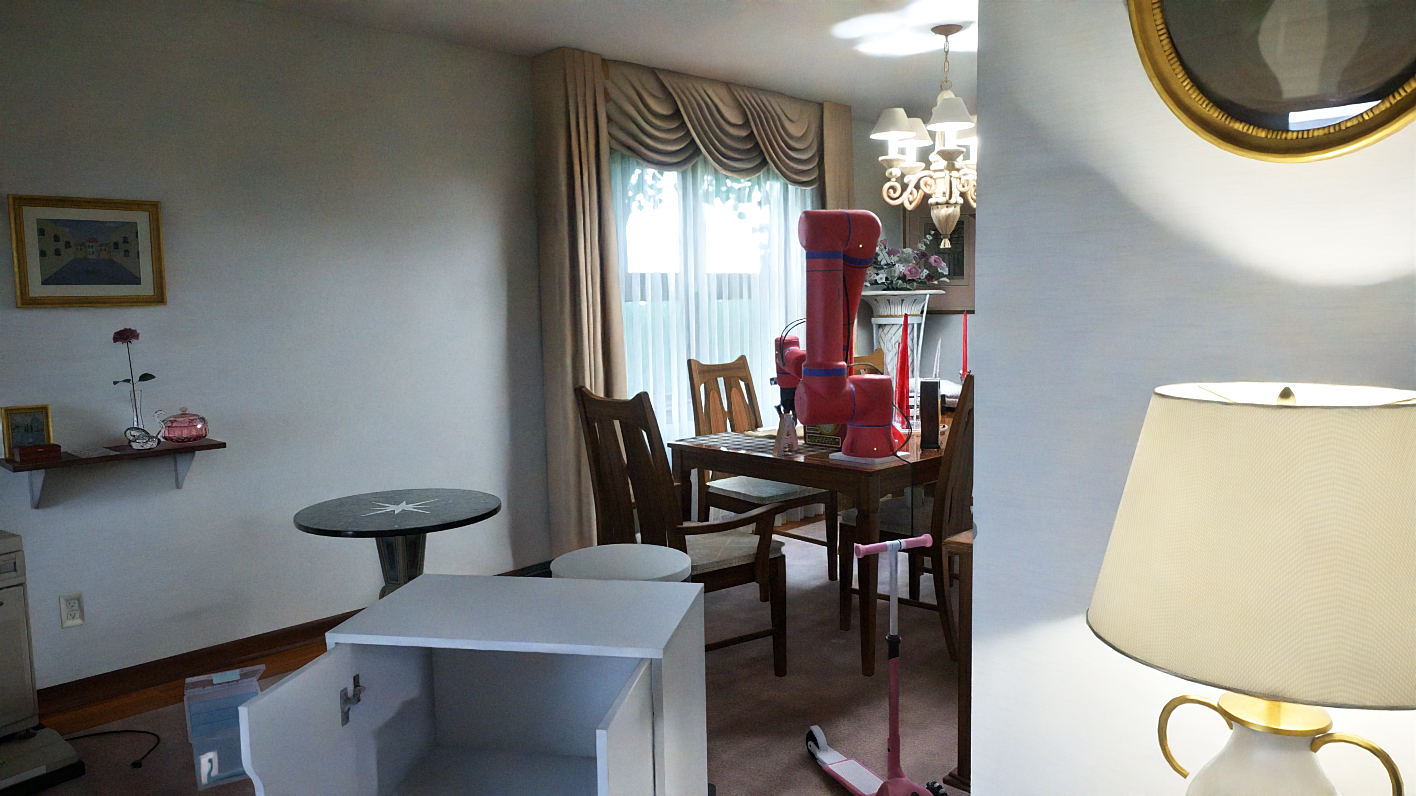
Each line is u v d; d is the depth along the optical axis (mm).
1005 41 1367
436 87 4177
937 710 3143
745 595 4391
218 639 3675
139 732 3096
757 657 3635
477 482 4436
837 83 5199
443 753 2053
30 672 2806
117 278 3358
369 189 3992
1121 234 1278
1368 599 833
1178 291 1235
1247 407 889
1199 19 1180
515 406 4558
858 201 6350
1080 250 1318
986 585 1462
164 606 3535
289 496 3833
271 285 3737
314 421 3886
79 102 3258
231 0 3576
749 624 4002
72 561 3321
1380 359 1092
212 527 3636
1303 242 1134
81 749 2987
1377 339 1092
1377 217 1082
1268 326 1167
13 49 3122
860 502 3371
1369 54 1066
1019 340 1391
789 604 4250
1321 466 854
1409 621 830
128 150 3368
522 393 4582
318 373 3886
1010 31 1360
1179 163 1221
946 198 4166
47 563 3270
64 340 3267
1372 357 1097
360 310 3995
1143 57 1209
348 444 3992
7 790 2641
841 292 3445
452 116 4239
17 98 3137
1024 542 1413
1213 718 1251
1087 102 1294
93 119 3289
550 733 2035
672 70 4825
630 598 1863
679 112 4853
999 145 1386
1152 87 1236
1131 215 1267
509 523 4573
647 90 4666
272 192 3719
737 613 4144
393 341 4106
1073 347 1337
